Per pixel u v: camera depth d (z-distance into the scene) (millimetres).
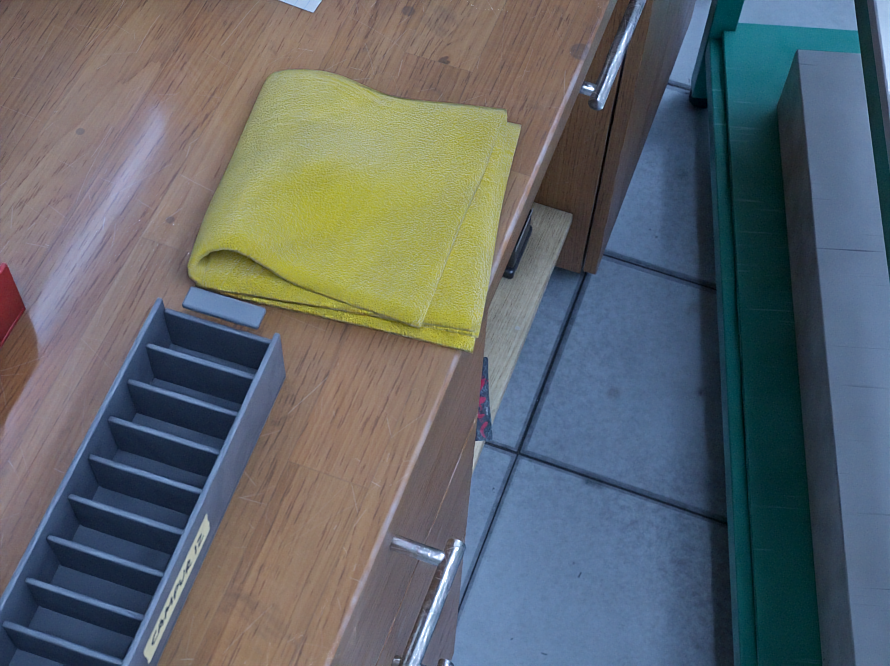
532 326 1694
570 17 844
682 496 1583
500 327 1481
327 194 740
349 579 654
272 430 693
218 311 680
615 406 1641
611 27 1310
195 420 677
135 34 826
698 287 1732
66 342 715
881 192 990
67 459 681
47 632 633
